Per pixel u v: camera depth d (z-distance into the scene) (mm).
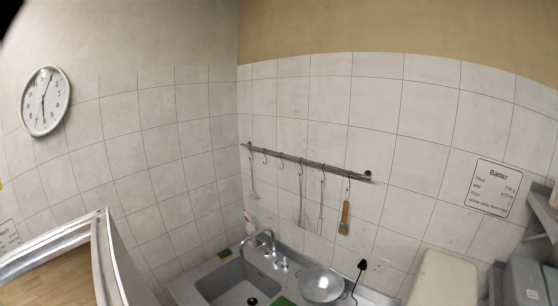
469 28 406
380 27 588
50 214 400
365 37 636
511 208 489
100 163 621
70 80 378
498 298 419
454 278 421
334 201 965
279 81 939
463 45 446
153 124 808
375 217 857
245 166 1315
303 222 1066
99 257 187
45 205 373
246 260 1279
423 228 734
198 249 1213
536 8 187
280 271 1207
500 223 527
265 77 984
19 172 220
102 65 490
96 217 263
